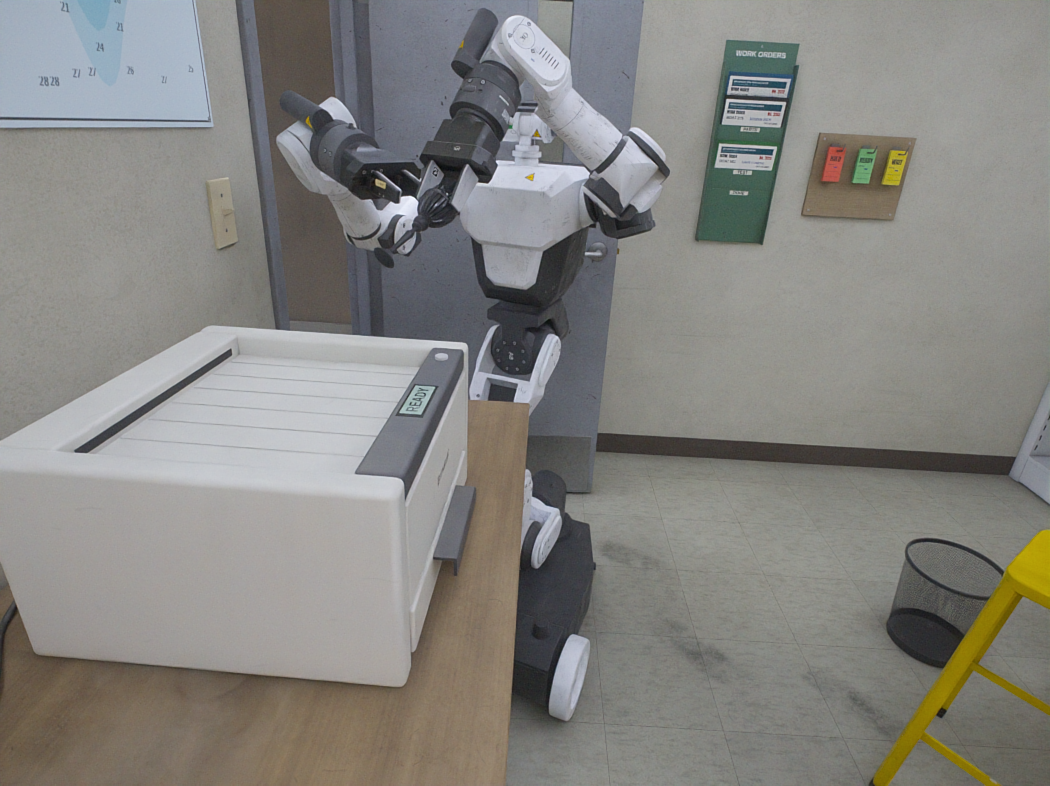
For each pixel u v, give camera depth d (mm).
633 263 2488
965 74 2185
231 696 550
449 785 487
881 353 2615
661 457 2823
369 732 525
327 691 560
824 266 2472
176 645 553
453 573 647
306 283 2559
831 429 2766
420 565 587
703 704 1611
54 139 698
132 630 549
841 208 2366
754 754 1488
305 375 753
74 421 558
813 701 1637
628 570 2086
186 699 545
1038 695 1693
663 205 2394
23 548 518
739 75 2161
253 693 554
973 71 2180
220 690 555
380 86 1864
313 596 520
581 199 1284
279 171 2381
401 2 1778
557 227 1267
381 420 652
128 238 833
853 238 2425
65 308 728
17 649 585
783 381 2679
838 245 2438
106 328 800
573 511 2390
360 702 551
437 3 1783
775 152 2262
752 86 2178
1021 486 2747
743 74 2159
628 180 974
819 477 2729
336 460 572
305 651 546
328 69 2233
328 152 923
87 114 740
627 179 972
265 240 1246
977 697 1676
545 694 1499
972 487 2717
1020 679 1741
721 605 1954
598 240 2082
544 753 1462
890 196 2344
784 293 2521
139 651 559
